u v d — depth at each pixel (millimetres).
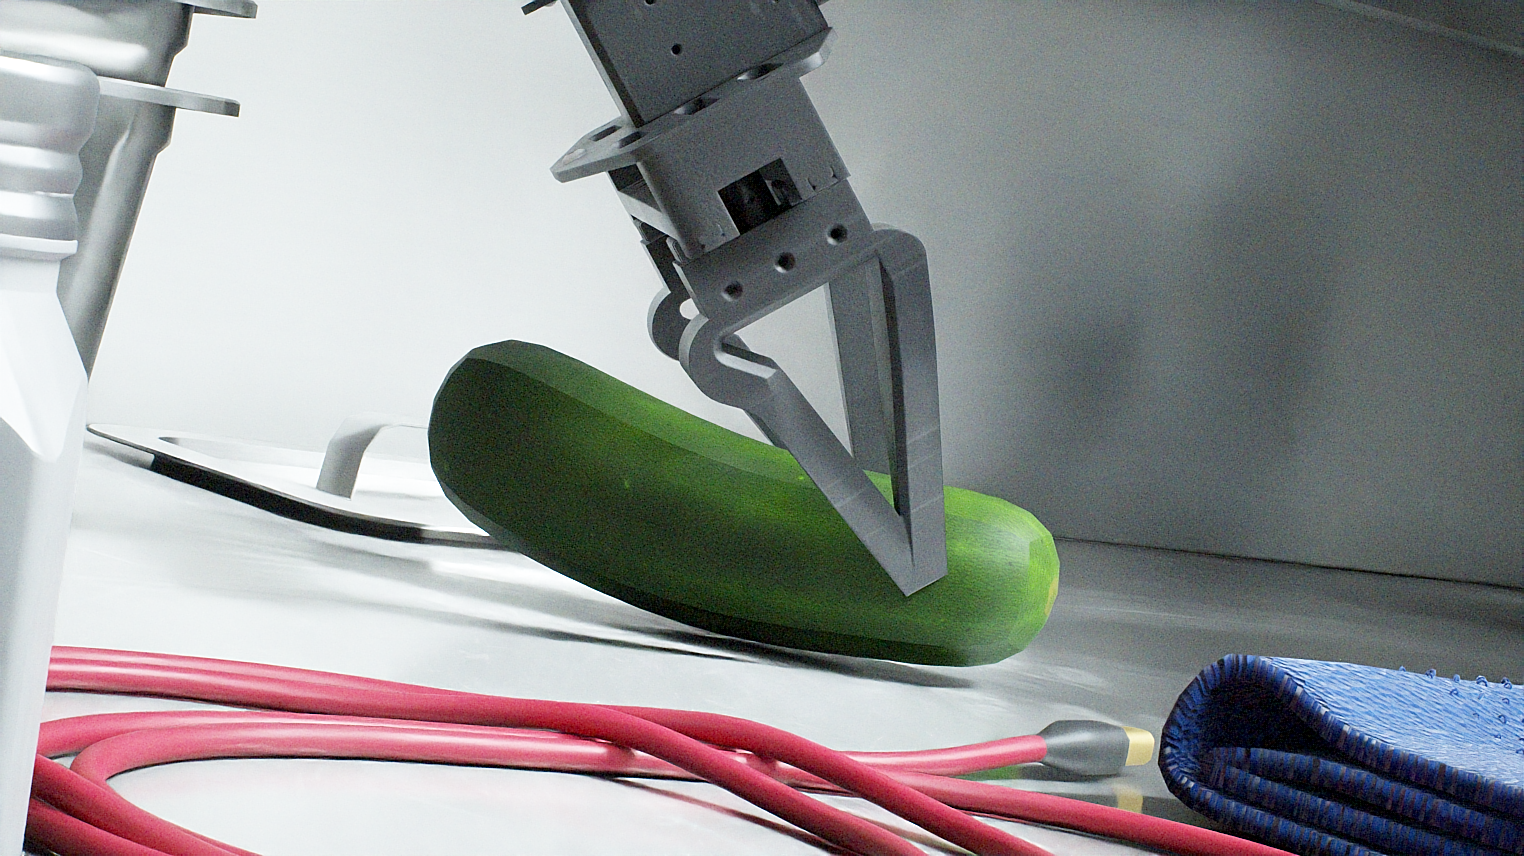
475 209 1070
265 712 522
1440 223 1322
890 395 714
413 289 1061
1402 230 1310
